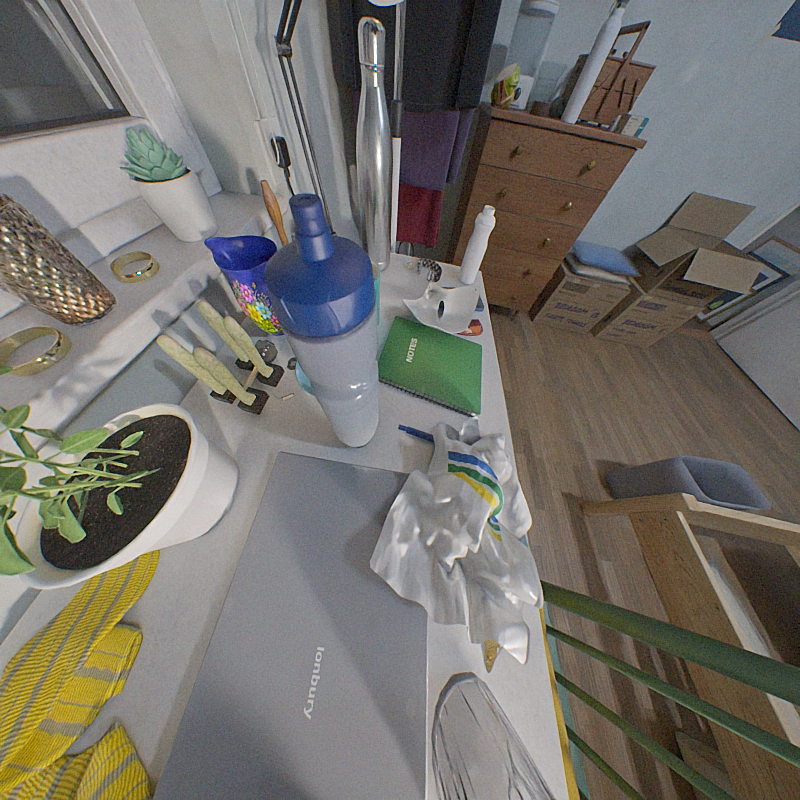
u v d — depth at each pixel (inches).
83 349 7.26
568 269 54.11
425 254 68.66
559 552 33.71
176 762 5.06
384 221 15.82
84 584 7.03
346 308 3.81
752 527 25.64
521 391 50.53
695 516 26.55
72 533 4.45
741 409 54.44
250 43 12.44
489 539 7.01
